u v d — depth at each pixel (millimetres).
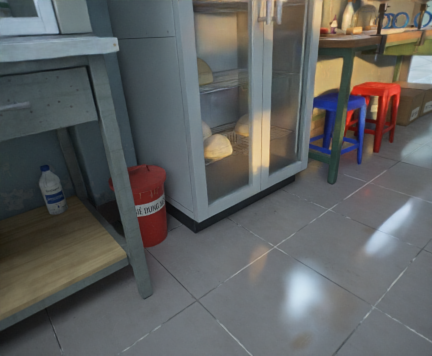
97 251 1049
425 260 1165
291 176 1775
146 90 1266
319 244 1284
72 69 690
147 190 1178
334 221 1427
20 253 1063
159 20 1026
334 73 2620
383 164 1959
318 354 858
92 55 703
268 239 1334
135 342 924
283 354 863
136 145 1550
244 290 1082
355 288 1062
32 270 981
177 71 1043
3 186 1273
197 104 1093
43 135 1309
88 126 1303
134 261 985
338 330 921
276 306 1013
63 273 960
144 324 979
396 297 1018
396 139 2353
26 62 631
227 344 900
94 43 675
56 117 700
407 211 1468
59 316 1026
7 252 1073
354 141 1966
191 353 882
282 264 1189
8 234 1173
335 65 2590
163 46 1059
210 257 1250
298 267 1170
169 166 1335
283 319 966
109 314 1022
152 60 1148
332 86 2666
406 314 957
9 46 581
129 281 1154
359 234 1330
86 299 1086
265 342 899
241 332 933
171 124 1198
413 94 2581
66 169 1417
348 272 1132
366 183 1743
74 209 1316
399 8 2999
